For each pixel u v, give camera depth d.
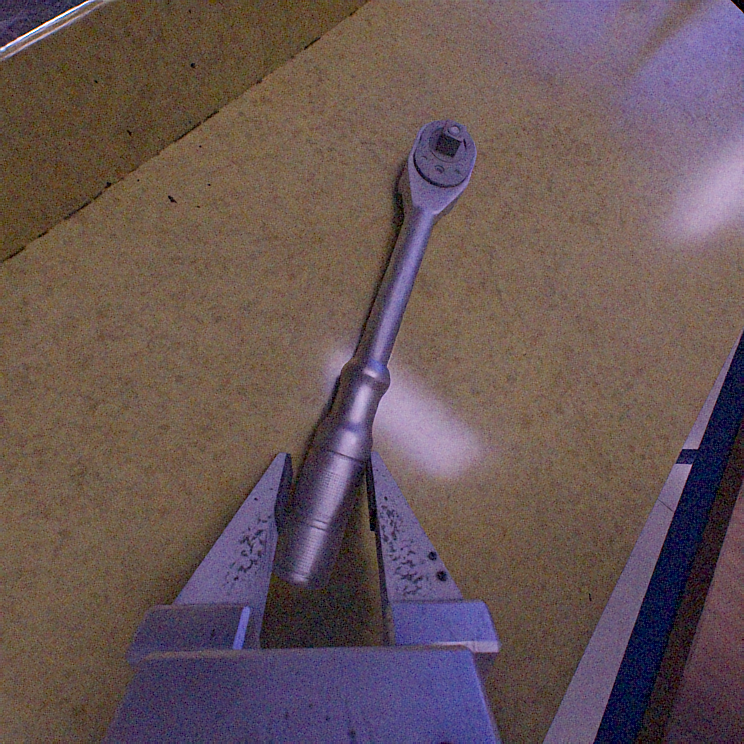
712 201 0.241
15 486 0.139
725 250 0.233
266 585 0.108
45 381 0.149
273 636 0.143
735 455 0.280
